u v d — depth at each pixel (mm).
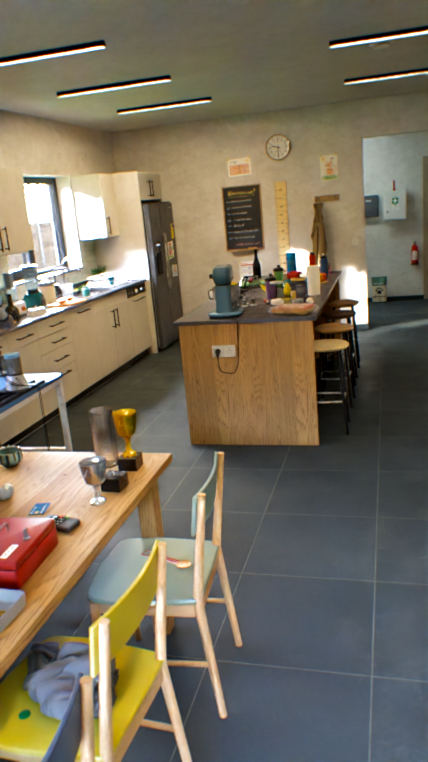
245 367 4531
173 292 8383
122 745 1609
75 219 7380
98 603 2194
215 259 8488
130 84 5259
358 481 3921
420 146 9469
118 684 1763
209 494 2147
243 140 7994
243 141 7997
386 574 2946
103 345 6624
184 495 3954
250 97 6651
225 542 3358
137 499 2230
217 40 4230
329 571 3012
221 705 2200
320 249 7973
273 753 2050
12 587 1716
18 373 3787
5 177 5423
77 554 1874
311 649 2504
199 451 4644
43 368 5471
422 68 5927
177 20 3697
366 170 9744
